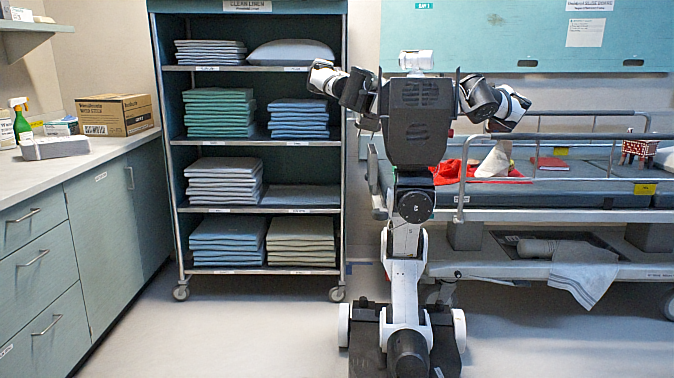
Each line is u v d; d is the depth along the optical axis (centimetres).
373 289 268.4
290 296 260.5
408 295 187.6
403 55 164.5
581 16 255.9
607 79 269.7
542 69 264.2
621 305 253.6
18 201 151.2
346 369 201.4
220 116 230.6
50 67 265.7
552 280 223.0
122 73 271.0
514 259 232.0
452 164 232.8
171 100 235.4
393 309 183.8
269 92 268.0
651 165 245.6
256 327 231.5
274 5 205.3
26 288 159.1
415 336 166.3
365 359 181.9
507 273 224.7
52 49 267.3
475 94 158.9
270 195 256.4
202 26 257.2
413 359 156.2
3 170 177.6
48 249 165.2
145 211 253.8
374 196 228.7
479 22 257.1
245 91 230.4
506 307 250.5
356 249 304.1
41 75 257.8
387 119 160.5
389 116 149.8
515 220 209.2
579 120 276.9
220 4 205.4
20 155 202.3
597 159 281.7
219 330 229.1
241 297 259.4
